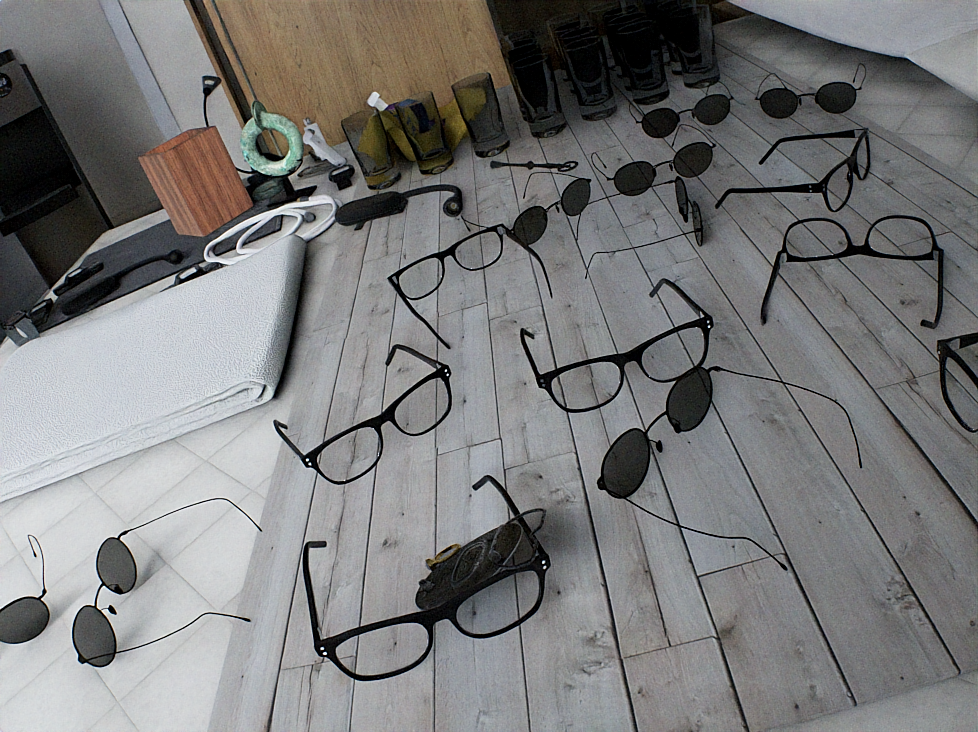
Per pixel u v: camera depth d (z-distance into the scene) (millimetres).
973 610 352
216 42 2278
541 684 401
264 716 436
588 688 390
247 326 838
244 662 476
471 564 465
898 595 374
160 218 1552
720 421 526
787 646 373
